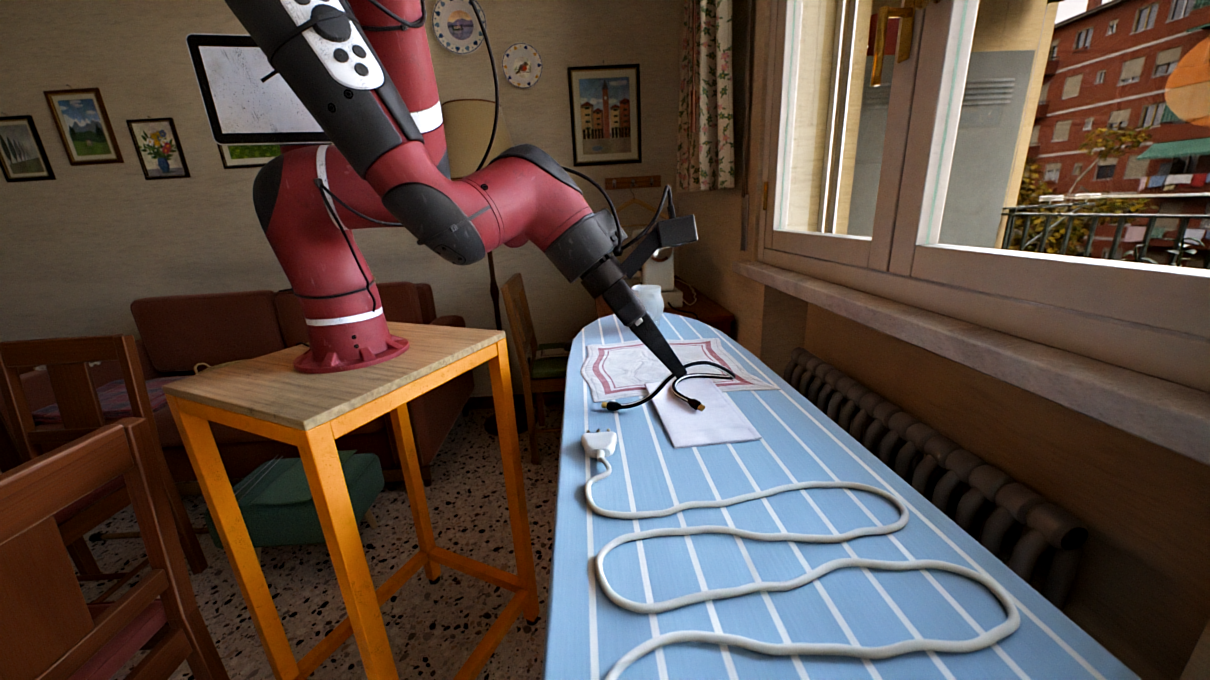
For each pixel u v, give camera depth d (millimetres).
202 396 705
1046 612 291
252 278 2356
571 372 775
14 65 2016
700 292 1903
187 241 2285
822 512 397
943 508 704
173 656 777
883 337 990
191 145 2151
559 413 2522
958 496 754
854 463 467
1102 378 424
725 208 1598
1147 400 379
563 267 541
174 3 1974
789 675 262
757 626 294
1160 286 410
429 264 2376
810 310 1306
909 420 806
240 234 2286
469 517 1693
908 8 683
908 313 691
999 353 514
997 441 724
